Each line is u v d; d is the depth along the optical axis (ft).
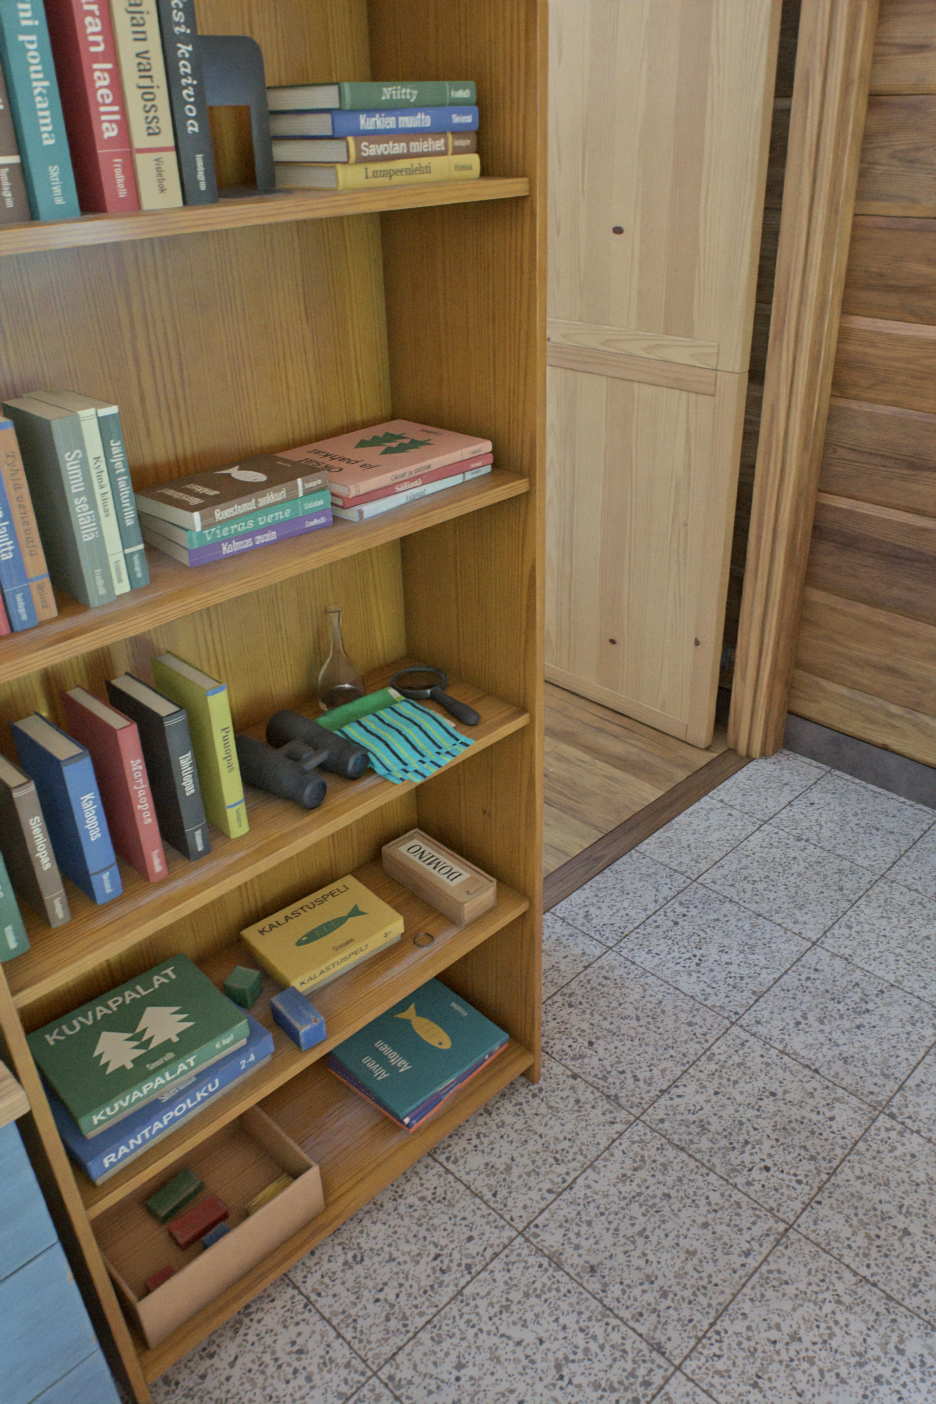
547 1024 6.658
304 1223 5.192
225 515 3.656
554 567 9.866
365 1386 4.773
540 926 5.670
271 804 4.402
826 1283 5.133
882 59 6.726
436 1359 4.872
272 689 4.974
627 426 8.657
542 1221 5.476
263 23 3.852
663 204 7.672
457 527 4.894
